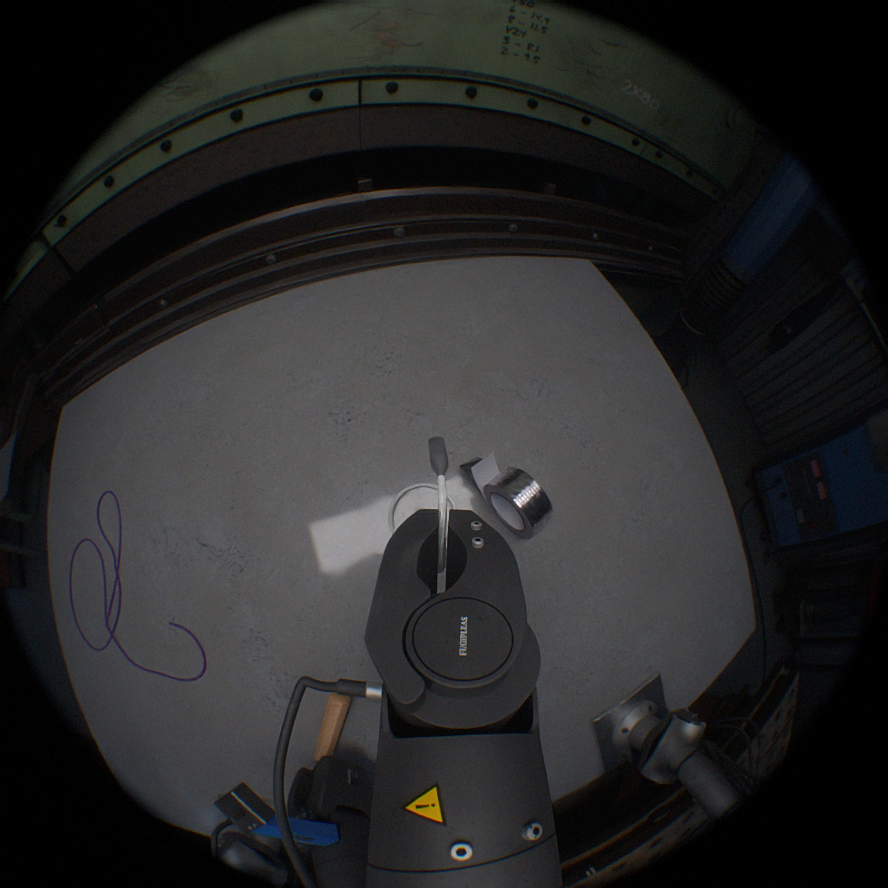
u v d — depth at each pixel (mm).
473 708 77
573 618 373
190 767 188
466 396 478
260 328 491
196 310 575
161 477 373
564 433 475
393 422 450
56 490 304
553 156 508
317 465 415
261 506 384
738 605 388
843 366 703
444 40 180
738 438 1623
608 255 840
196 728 232
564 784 260
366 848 104
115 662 231
